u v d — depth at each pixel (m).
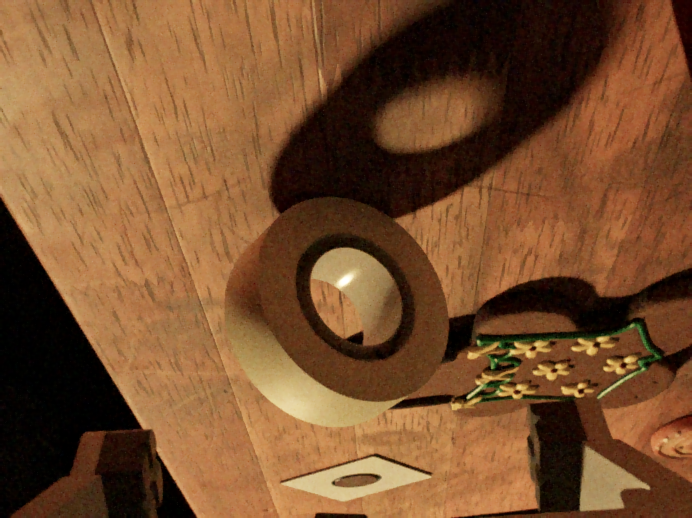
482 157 0.302
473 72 0.268
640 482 0.224
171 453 0.493
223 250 0.334
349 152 0.293
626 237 0.352
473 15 0.249
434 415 0.484
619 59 0.269
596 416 0.245
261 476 0.537
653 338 0.408
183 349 0.395
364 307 0.321
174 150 0.284
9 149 0.277
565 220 0.338
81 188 0.296
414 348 0.303
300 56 0.256
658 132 0.300
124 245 0.325
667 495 0.219
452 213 0.328
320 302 0.372
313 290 0.364
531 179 0.315
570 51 0.264
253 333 0.290
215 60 0.254
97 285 0.345
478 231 0.339
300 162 0.295
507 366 0.419
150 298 0.357
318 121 0.279
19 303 2.338
